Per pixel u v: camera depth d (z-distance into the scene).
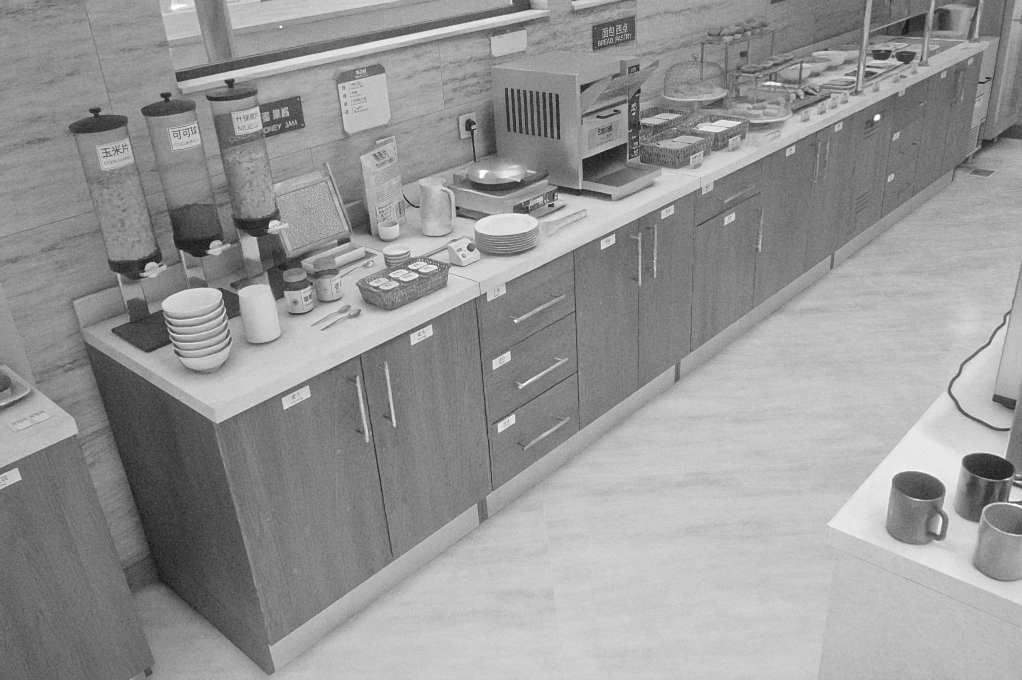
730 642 2.434
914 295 4.313
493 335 2.661
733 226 3.601
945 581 1.372
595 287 2.990
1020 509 1.356
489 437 2.782
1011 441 1.512
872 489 1.566
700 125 3.732
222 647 2.541
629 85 3.170
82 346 2.454
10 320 2.292
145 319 2.416
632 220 3.011
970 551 1.407
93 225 2.387
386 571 2.680
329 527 2.370
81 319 2.409
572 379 3.036
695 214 3.353
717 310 3.694
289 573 2.307
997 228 5.024
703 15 4.285
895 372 3.670
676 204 3.231
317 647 2.519
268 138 2.712
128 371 2.283
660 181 3.257
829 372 3.706
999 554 1.324
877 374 3.665
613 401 3.273
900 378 3.624
